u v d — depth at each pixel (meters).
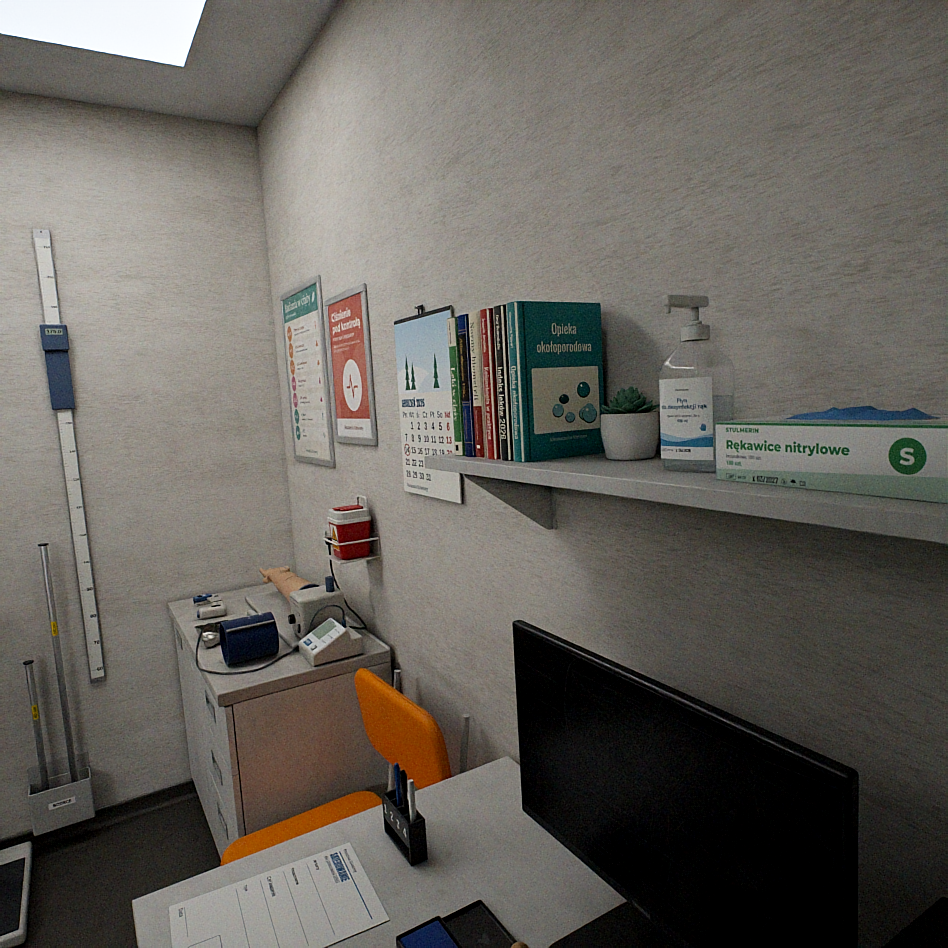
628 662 1.134
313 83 2.078
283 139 2.383
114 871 2.285
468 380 1.124
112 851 2.389
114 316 2.449
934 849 0.741
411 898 1.075
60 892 2.198
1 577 2.330
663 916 0.836
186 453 2.606
